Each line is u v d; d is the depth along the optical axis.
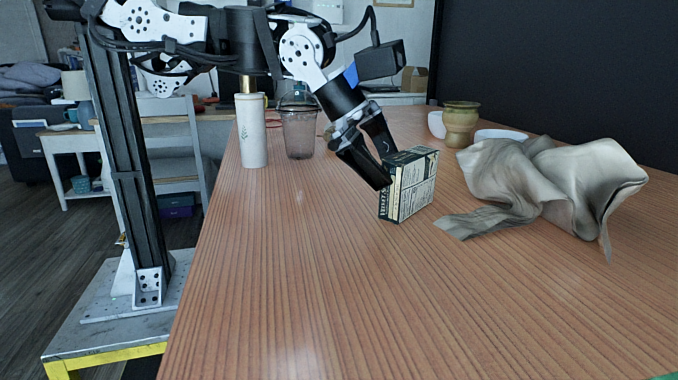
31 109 2.614
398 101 2.183
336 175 0.665
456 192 0.586
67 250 1.930
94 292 0.865
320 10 2.176
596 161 0.435
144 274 0.828
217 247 0.417
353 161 0.438
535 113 1.011
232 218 0.490
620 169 0.434
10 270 1.751
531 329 0.295
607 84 0.796
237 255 0.401
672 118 0.676
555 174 0.456
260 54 0.439
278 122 1.173
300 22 0.403
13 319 1.430
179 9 0.432
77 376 0.742
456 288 0.346
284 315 0.309
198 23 0.423
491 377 0.251
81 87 2.167
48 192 2.727
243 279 0.358
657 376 0.254
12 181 2.955
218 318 0.305
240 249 0.413
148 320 0.775
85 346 0.706
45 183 2.913
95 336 0.731
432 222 0.481
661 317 0.309
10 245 1.978
